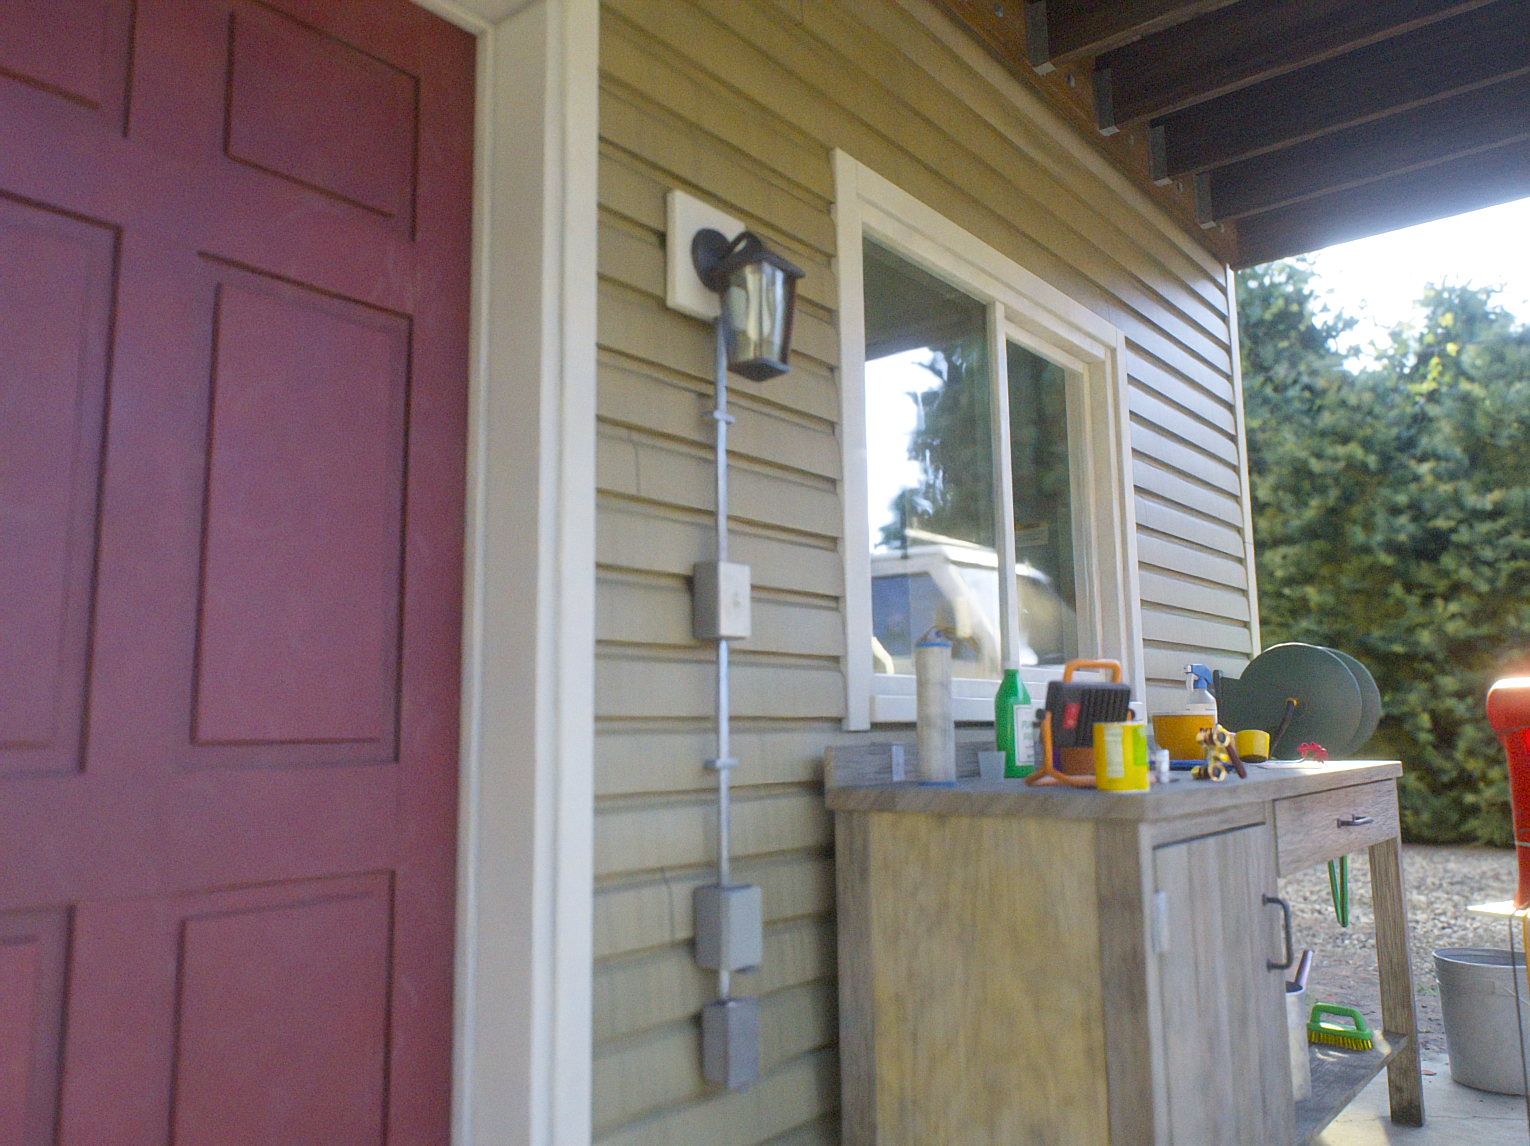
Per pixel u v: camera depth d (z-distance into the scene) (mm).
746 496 1969
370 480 1594
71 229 1337
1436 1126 2793
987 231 2772
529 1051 1521
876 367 5013
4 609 1236
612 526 1720
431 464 1670
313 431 1535
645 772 1722
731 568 1822
